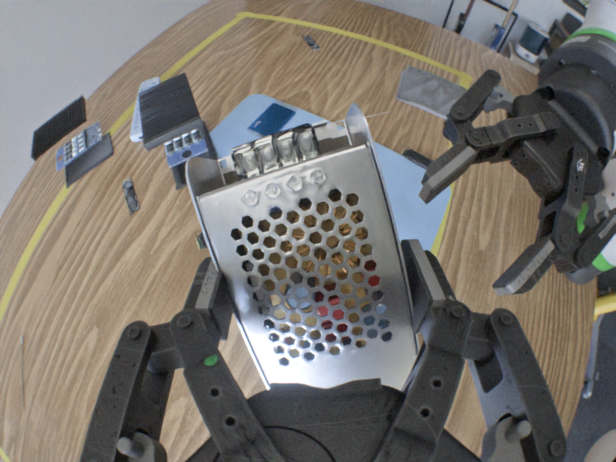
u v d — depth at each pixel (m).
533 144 0.124
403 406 0.056
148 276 0.378
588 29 0.107
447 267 0.384
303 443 0.055
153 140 0.324
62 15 0.352
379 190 0.097
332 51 0.587
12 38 0.269
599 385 0.894
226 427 0.054
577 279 0.352
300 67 0.558
